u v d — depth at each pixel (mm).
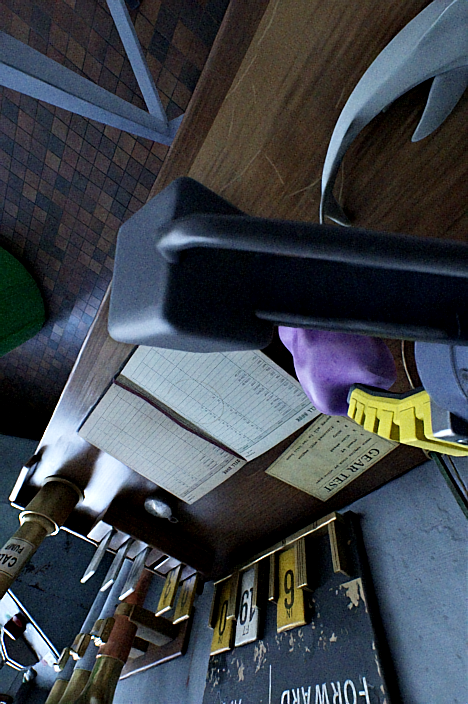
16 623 788
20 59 363
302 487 416
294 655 352
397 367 302
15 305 1229
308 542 422
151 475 442
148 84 764
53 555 880
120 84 939
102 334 336
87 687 505
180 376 337
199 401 353
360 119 188
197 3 828
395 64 169
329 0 185
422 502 340
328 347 190
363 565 345
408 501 355
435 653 262
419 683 261
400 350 292
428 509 330
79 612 834
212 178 241
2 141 1075
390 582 322
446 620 268
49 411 1790
